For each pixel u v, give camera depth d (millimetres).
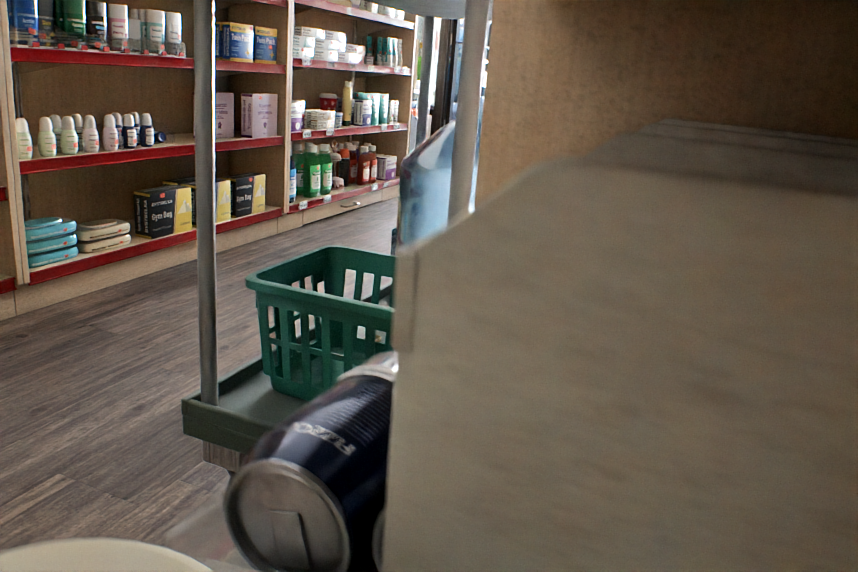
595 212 159
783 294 148
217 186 2460
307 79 3343
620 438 171
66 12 1757
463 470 191
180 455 1236
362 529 250
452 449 191
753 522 163
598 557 182
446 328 182
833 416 150
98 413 1353
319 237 2912
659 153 289
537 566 190
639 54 580
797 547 160
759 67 547
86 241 2002
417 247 179
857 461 150
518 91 628
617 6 577
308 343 1010
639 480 172
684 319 158
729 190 147
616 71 591
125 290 2072
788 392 153
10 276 1742
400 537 206
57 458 1190
